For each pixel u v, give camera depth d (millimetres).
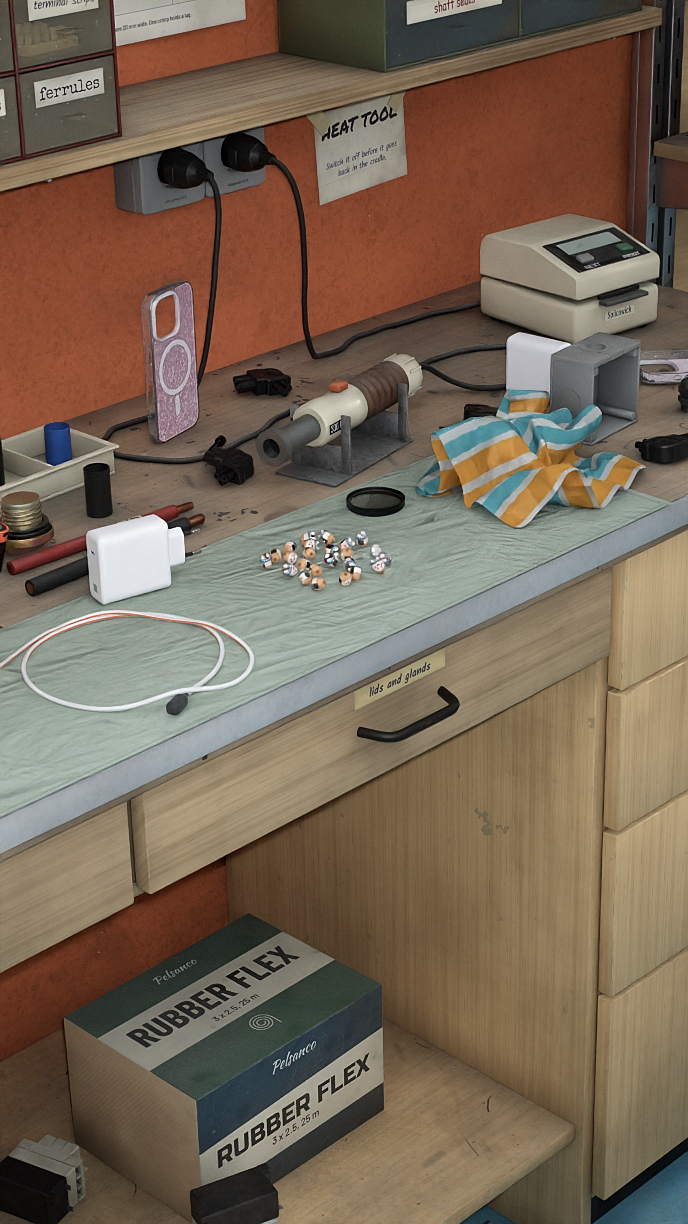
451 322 2561
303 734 1831
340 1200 2269
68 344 2298
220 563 1972
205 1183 2211
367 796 2440
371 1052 2350
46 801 1621
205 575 1950
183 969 2361
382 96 2514
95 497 2064
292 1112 2280
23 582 1949
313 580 1911
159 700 1742
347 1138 2356
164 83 2249
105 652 1820
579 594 2048
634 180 2840
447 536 2013
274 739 1807
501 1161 2317
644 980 2323
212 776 1768
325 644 1823
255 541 2013
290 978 2342
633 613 2110
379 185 2553
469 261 2701
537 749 2222
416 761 2362
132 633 1850
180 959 2378
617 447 2202
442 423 2272
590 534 2010
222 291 2429
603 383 2272
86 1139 2339
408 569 1951
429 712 1941
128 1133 2274
